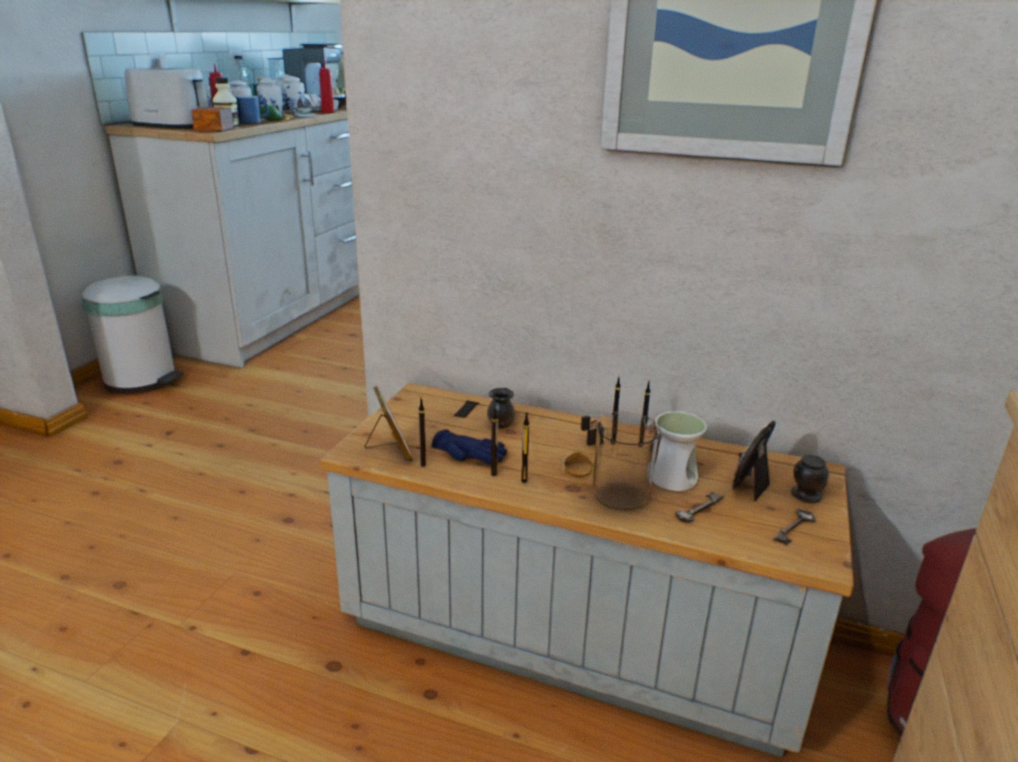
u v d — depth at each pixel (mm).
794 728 1304
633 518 1290
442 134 1514
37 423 2381
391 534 1477
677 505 1331
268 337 3059
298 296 3137
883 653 1609
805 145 1262
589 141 1413
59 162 2522
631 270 1485
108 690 1487
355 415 2552
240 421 2500
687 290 1460
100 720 1423
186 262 2768
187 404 2605
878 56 1195
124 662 1553
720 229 1391
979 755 790
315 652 1587
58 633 1623
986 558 872
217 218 2634
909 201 1261
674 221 1416
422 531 1443
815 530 1268
